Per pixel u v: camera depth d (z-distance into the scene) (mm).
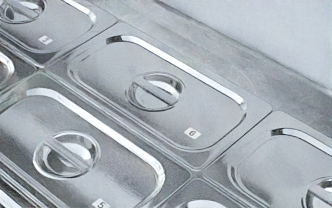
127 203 926
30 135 1022
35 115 1052
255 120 1024
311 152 985
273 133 1010
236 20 1093
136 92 1108
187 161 968
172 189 932
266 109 1040
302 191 934
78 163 975
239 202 915
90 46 1159
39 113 1055
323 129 1017
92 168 972
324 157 978
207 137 1011
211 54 1148
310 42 1007
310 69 1035
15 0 1269
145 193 937
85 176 962
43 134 1023
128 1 1239
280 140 1004
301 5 983
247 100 1056
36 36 1195
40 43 1180
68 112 1056
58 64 1127
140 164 976
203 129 1023
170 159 971
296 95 1059
